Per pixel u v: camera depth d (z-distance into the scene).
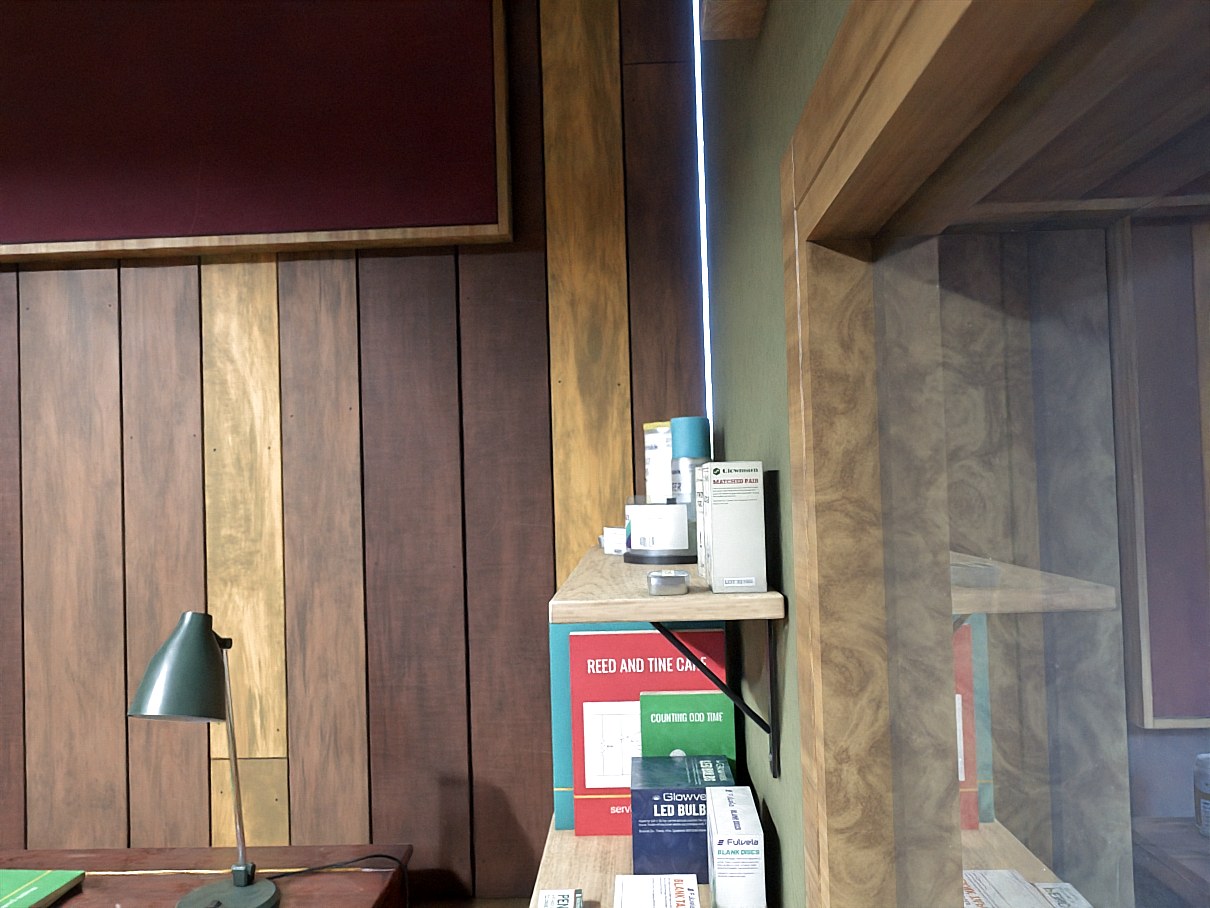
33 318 1.672
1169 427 1.533
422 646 1.631
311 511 1.644
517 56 1.650
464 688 1.627
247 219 1.607
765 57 0.862
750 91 0.973
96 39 1.625
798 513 0.696
